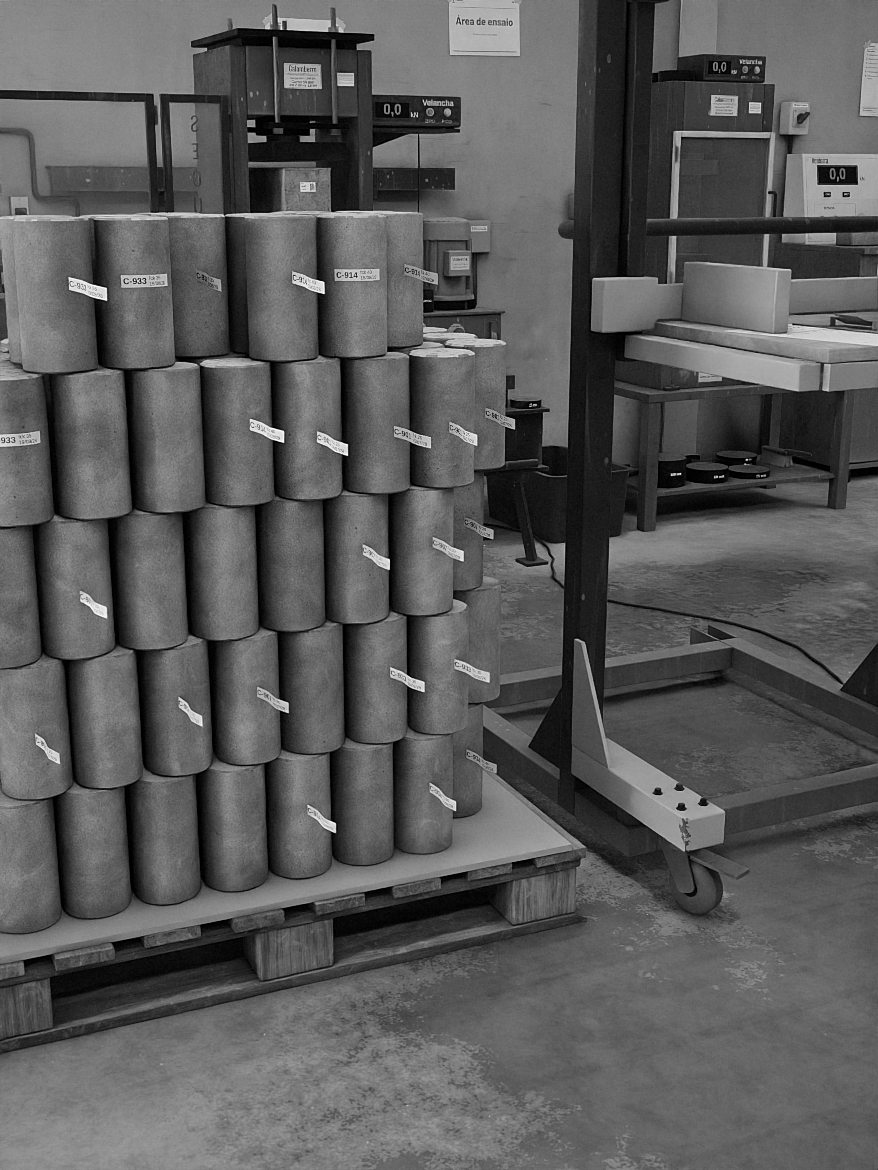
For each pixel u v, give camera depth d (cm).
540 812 254.9
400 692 228.0
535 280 586.1
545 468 469.2
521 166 571.2
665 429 615.1
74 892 214.7
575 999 223.4
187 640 214.2
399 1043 212.3
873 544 501.8
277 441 212.1
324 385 208.7
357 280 208.2
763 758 316.6
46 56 487.3
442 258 454.5
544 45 562.9
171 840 216.9
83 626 204.2
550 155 575.4
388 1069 206.1
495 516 537.0
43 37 485.4
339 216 206.2
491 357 229.8
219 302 211.9
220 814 220.2
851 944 239.5
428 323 446.8
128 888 218.8
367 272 208.4
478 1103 198.5
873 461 605.9
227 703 217.7
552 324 594.4
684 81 488.4
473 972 231.0
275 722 221.1
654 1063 207.3
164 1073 205.2
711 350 231.1
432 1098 199.4
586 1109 197.0
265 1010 220.7
